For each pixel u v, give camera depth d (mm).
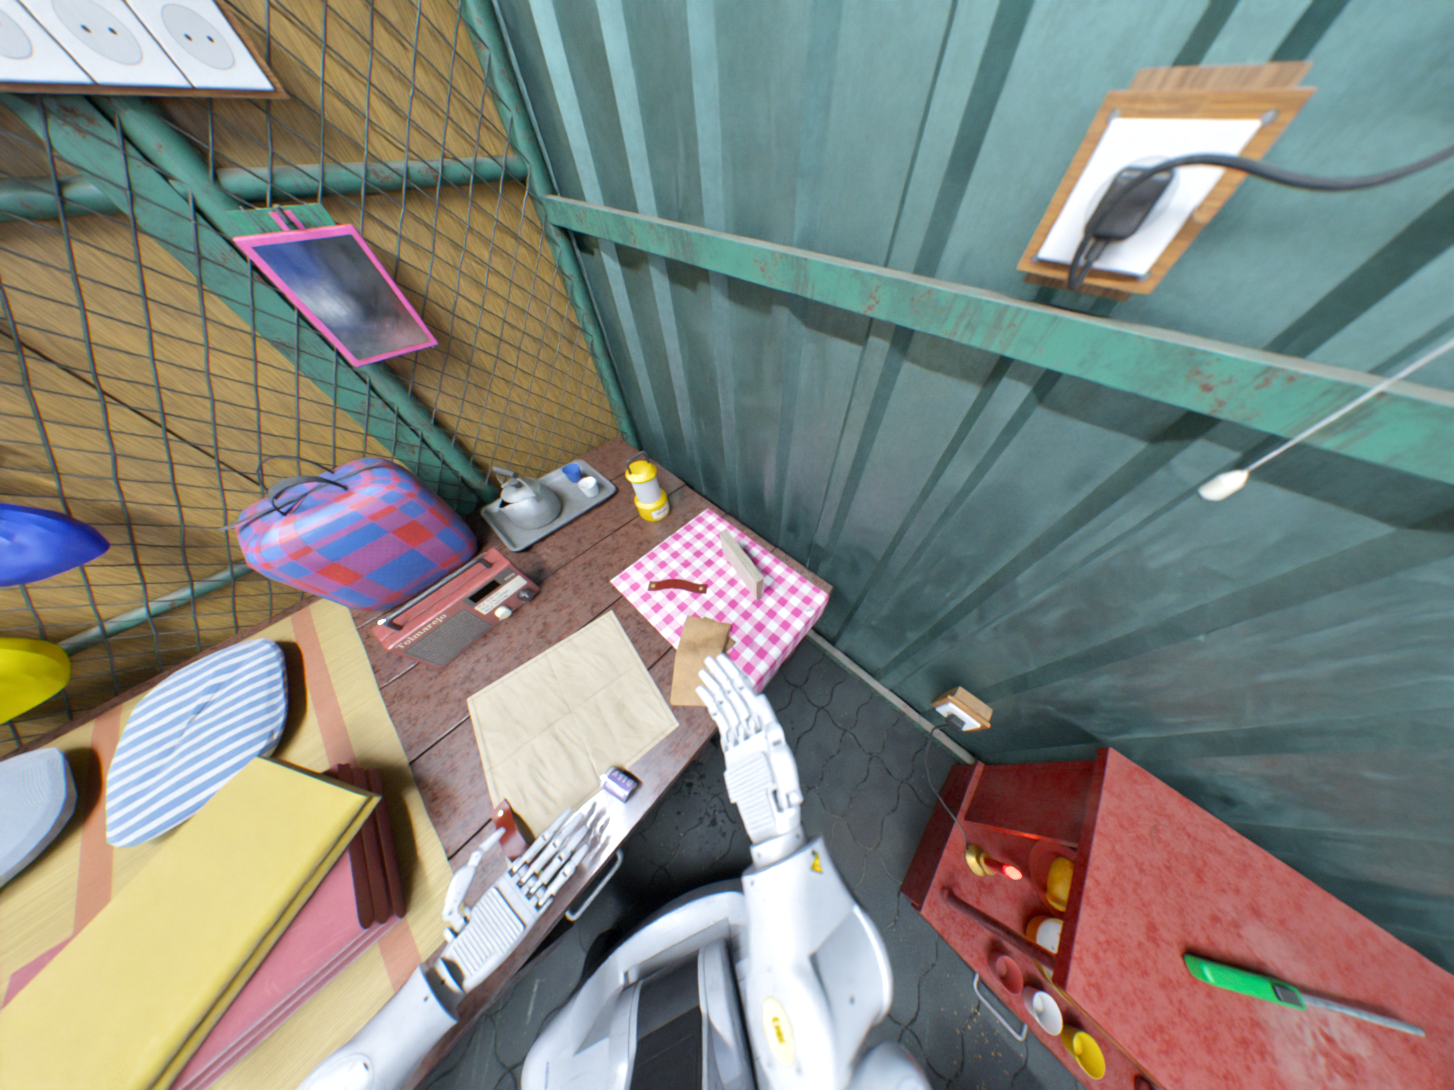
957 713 891
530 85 690
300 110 559
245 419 681
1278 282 284
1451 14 199
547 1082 551
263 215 550
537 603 832
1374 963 462
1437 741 366
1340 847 509
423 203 702
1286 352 292
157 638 719
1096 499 454
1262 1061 413
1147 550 460
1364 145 234
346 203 636
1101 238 270
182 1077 367
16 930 491
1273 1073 408
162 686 650
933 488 592
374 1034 340
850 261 457
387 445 830
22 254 471
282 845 447
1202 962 445
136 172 476
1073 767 697
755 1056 568
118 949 392
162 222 506
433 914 506
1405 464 262
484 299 820
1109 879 511
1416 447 255
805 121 409
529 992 833
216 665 667
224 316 606
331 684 706
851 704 1248
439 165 669
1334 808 497
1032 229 357
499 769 621
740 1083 517
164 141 476
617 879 957
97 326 532
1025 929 782
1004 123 328
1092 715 695
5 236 458
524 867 481
